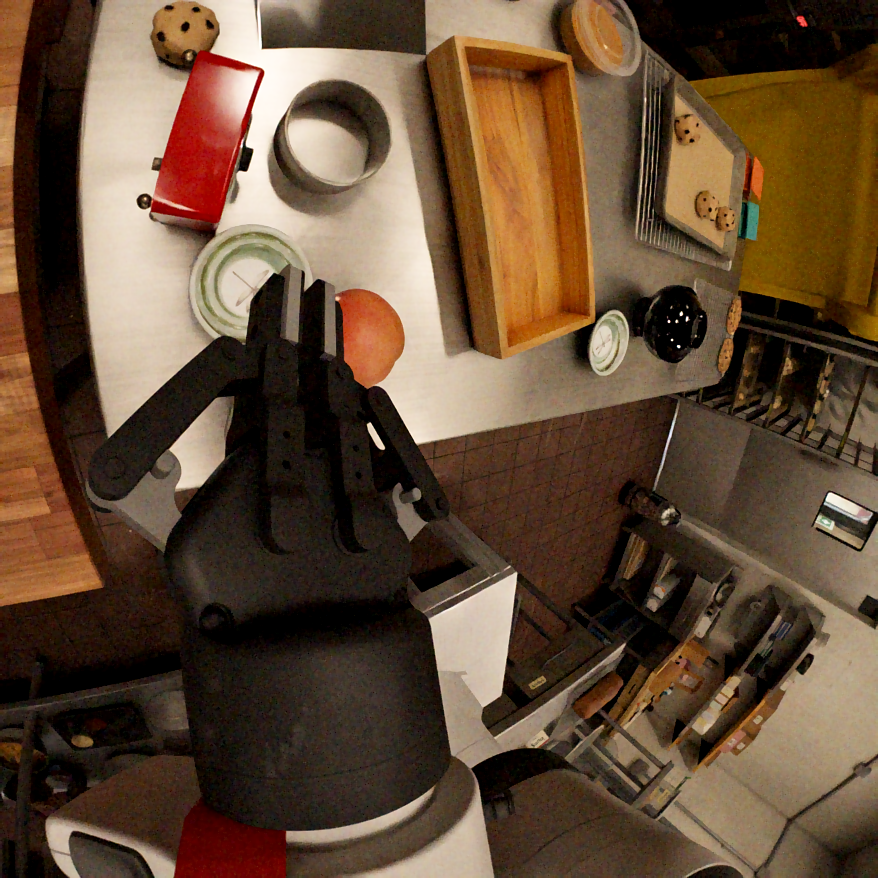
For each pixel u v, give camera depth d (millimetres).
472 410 469
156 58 179
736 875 68
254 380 119
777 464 2218
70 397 366
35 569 240
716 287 694
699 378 777
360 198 312
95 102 170
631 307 576
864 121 593
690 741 2775
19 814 453
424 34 269
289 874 51
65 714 826
